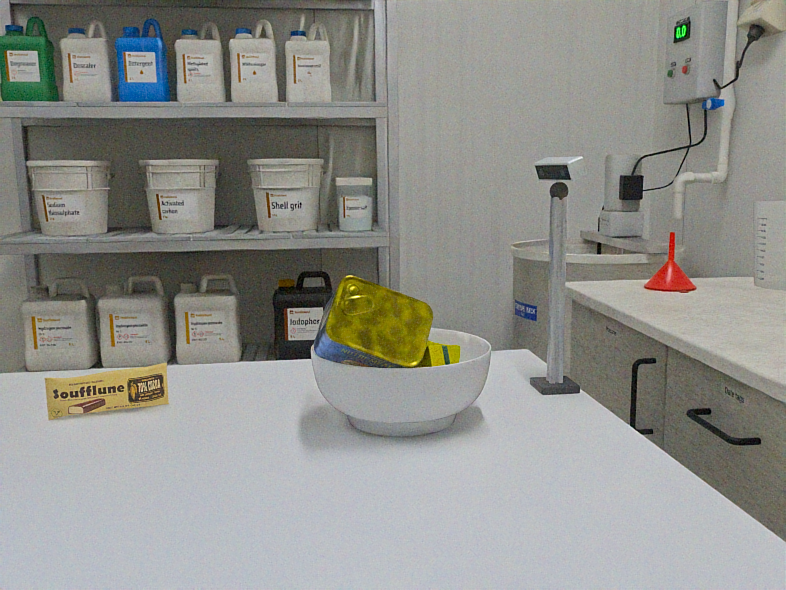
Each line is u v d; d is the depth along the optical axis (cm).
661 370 131.6
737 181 215.0
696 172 237.4
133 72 215.8
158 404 111.5
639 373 140.6
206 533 72.5
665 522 73.7
